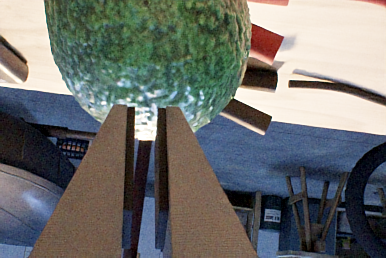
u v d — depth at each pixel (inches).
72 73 6.95
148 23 6.22
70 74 7.00
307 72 13.84
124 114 5.31
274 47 9.04
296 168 197.60
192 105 7.05
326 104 16.06
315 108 16.52
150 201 270.60
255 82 13.73
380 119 16.87
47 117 165.70
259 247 269.15
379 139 149.39
